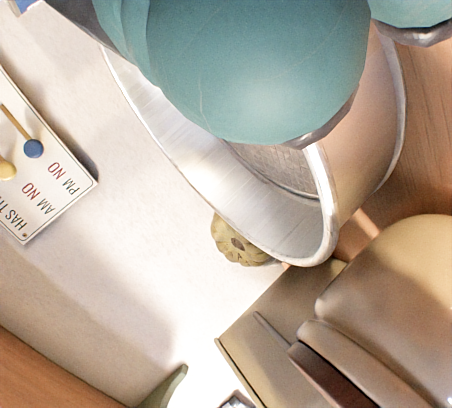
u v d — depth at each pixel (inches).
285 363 9.68
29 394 11.50
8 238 13.06
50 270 14.32
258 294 21.53
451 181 5.26
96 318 16.02
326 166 3.91
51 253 14.19
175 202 16.85
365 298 4.85
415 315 4.13
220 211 12.07
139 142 15.18
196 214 17.67
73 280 15.00
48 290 14.45
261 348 10.75
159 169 15.99
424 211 6.42
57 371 14.79
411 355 3.84
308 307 11.06
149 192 16.00
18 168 12.30
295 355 5.32
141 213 16.04
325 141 4.13
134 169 15.35
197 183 12.63
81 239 14.79
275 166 11.04
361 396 3.93
